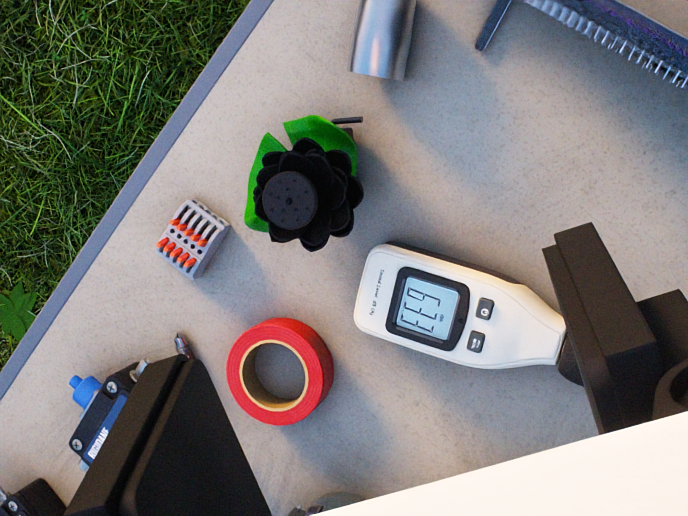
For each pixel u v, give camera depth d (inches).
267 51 22.10
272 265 22.89
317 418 23.19
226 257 23.20
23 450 25.81
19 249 58.25
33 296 58.34
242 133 22.59
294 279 22.79
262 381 23.44
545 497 2.22
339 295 22.54
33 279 58.17
